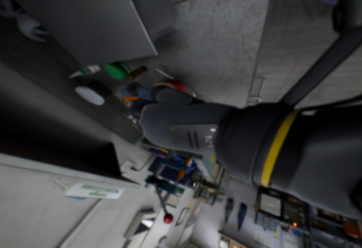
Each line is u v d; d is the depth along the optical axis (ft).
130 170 2.819
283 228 10.889
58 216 1.820
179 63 0.805
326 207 0.192
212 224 12.542
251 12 0.483
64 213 1.880
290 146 0.165
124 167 2.642
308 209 10.986
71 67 1.351
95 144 2.029
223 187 10.505
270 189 13.438
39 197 1.582
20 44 1.119
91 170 1.338
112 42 0.502
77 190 1.166
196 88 0.944
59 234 1.892
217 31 0.578
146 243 4.478
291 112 0.192
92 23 0.460
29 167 0.810
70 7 0.436
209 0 0.497
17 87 1.230
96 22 0.450
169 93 0.334
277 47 2.531
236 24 0.531
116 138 2.341
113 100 1.717
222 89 0.862
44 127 1.465
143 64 0.928
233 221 12.376
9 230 1.424
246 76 0.717
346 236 10.227
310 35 2.211
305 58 2.521
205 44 0.646
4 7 0.827
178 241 8.540
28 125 1.353
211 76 0.803
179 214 7.158
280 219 11.088
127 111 1.888
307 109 0.199
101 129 2.054
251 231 11.593
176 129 0.306
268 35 2.419
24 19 0.776
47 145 1.526
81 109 1.645
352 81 2.569
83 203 2.097
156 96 0.362
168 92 0.337
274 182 0.197
